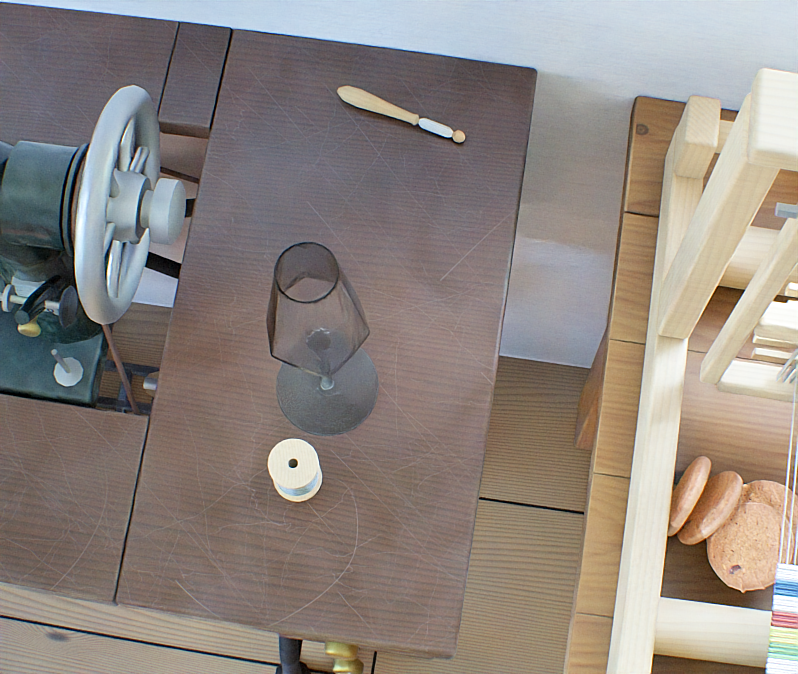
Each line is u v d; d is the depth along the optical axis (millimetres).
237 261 1164
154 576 1092
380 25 1188
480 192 1181
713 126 1088
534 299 1726
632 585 1051
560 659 1824
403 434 1124
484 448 1123
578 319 1767
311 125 1197
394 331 1147
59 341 1137
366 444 1122
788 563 1057
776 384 1088
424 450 1121
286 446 1075
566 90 1243
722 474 1105
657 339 1105
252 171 1186
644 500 1069
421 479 1114
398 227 1172
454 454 1120
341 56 1215
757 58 1143
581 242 1546
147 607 1087
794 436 1144
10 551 1097
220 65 1213
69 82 1209
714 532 1079
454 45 1201
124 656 1824
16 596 1844
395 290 1157
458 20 1162
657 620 1049
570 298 1705
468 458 1119
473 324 1149
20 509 1106
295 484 1067
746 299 943
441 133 1188
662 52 1159
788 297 1177
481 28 1169
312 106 1202
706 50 1145
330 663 1823
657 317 1112
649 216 1198
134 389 1923
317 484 1107
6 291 983
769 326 967
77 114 1200
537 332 1833
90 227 915
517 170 1186
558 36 1162
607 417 1149
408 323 1149
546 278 1658
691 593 1109
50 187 957
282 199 1179
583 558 1117
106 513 1106
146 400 1919
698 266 966
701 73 1180
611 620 1104
